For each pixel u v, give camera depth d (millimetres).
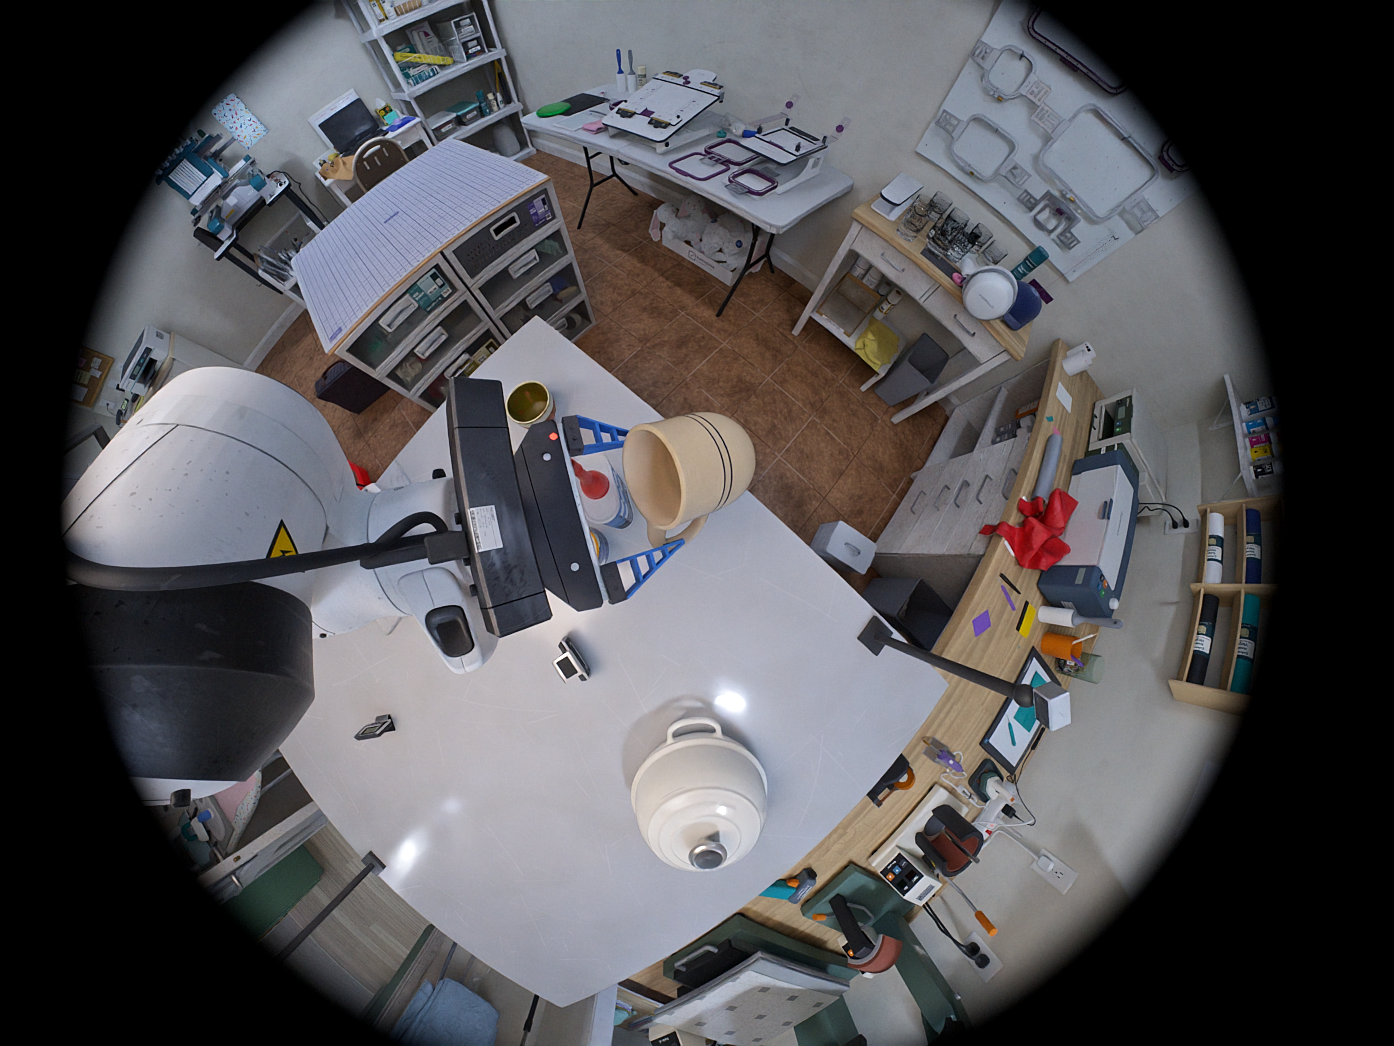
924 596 1147
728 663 498
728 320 1640
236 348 1354
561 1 749
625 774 457
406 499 145
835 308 1437
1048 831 358
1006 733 543
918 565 1063
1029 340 938
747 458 228
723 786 352
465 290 889
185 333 942
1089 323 679
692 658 498
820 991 294
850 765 462
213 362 1163
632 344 1598
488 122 1508
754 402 1552
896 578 1231
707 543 533
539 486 202
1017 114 402
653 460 270
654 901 400
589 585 200
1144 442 533
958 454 1440
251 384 71
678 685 490
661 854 320
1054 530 556
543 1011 613
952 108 523
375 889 948
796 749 469
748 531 537
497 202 745
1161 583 448
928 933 367
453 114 1317
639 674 492
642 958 361
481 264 865
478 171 788
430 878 381
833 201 1157
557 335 599
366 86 894
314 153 986
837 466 1503
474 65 1089
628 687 487
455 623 145
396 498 144
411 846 396
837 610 516
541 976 333
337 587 118
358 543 123
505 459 128
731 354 1599
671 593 517
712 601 516
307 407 96
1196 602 305
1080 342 751
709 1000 295
